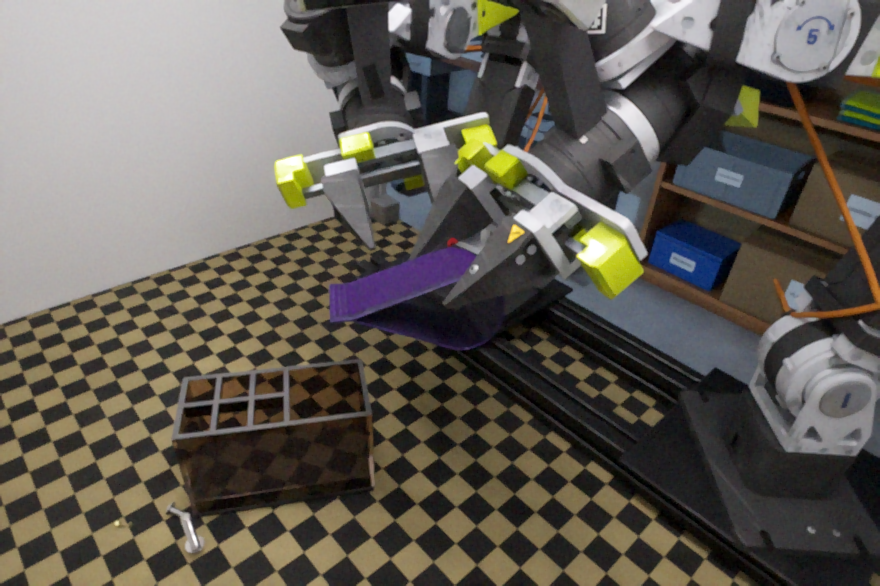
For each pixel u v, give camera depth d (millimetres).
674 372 650
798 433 441
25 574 444
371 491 532
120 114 686
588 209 293
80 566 453
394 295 324
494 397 646
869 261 377
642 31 297
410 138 420
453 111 2908
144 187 747
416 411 621
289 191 404
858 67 295
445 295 714
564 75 287
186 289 785
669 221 2394
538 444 592
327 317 752
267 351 688
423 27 433
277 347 696
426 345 716
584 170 316
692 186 2057
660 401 650
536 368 632
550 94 313
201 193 806
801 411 435
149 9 655
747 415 499
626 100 315
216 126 776
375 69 400
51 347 669
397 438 588
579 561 486
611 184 325
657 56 304
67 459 539
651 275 2329
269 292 791
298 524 499
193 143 765
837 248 1777
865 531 461
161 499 510
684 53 315
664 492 496
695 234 2261
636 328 2077
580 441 579
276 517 503
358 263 794
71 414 586
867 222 1701
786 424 469
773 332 459
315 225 963
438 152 389
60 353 662
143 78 685
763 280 1994
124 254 769
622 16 291
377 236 944
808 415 429
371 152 401
